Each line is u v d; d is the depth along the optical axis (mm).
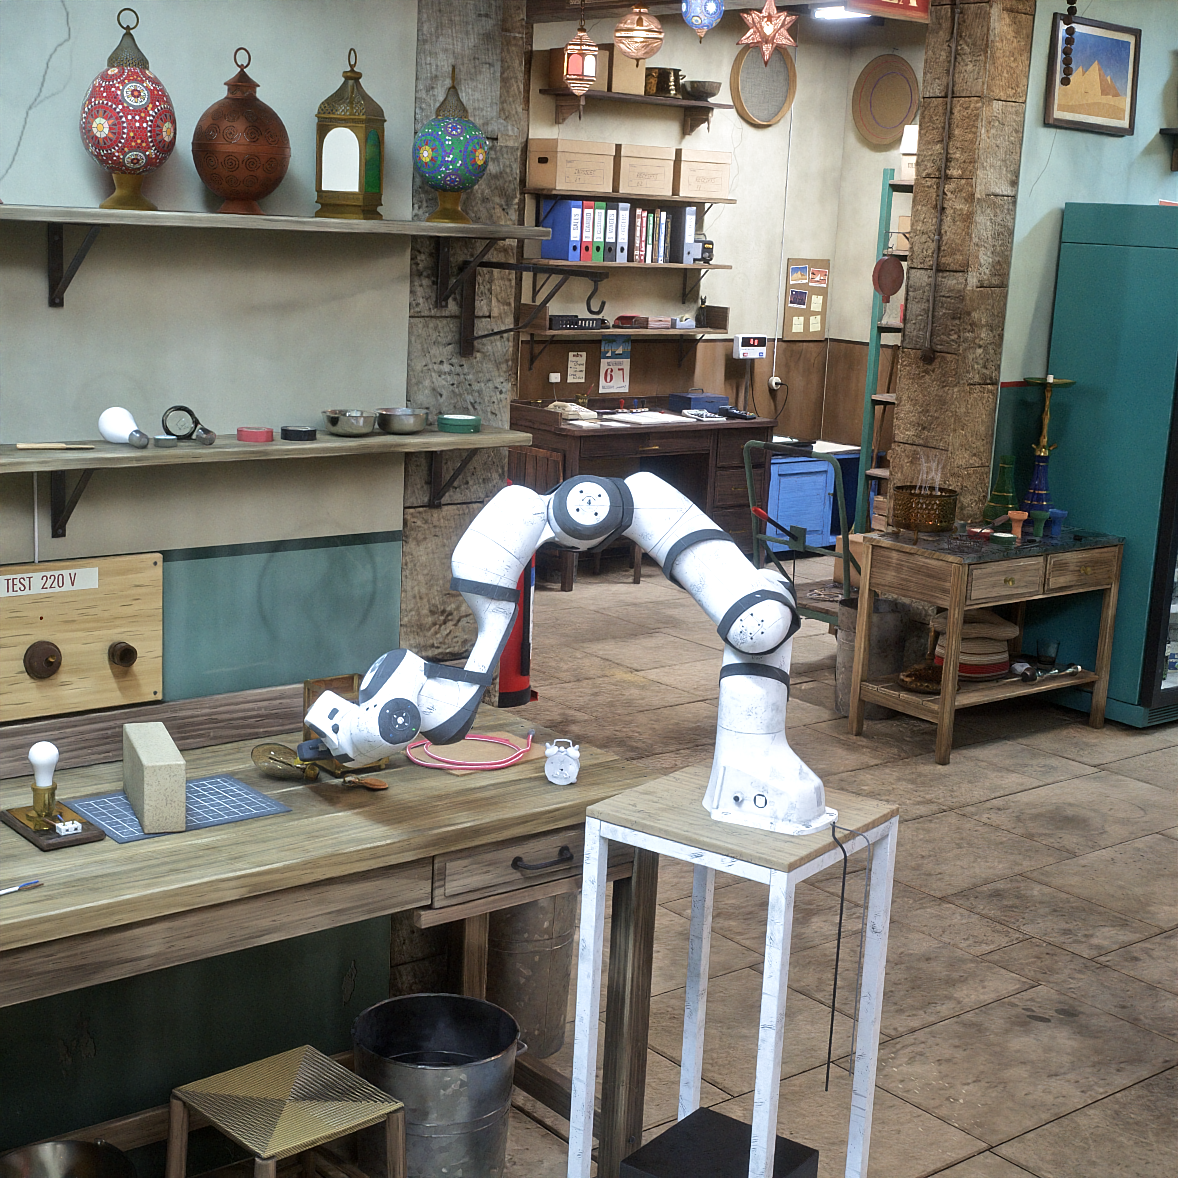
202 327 3134
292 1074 3145
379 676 2820
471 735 3389
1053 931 4904
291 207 3197
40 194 2910
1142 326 6693
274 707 3349
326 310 3281
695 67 9572
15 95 2855
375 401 3384
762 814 2933
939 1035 4240
